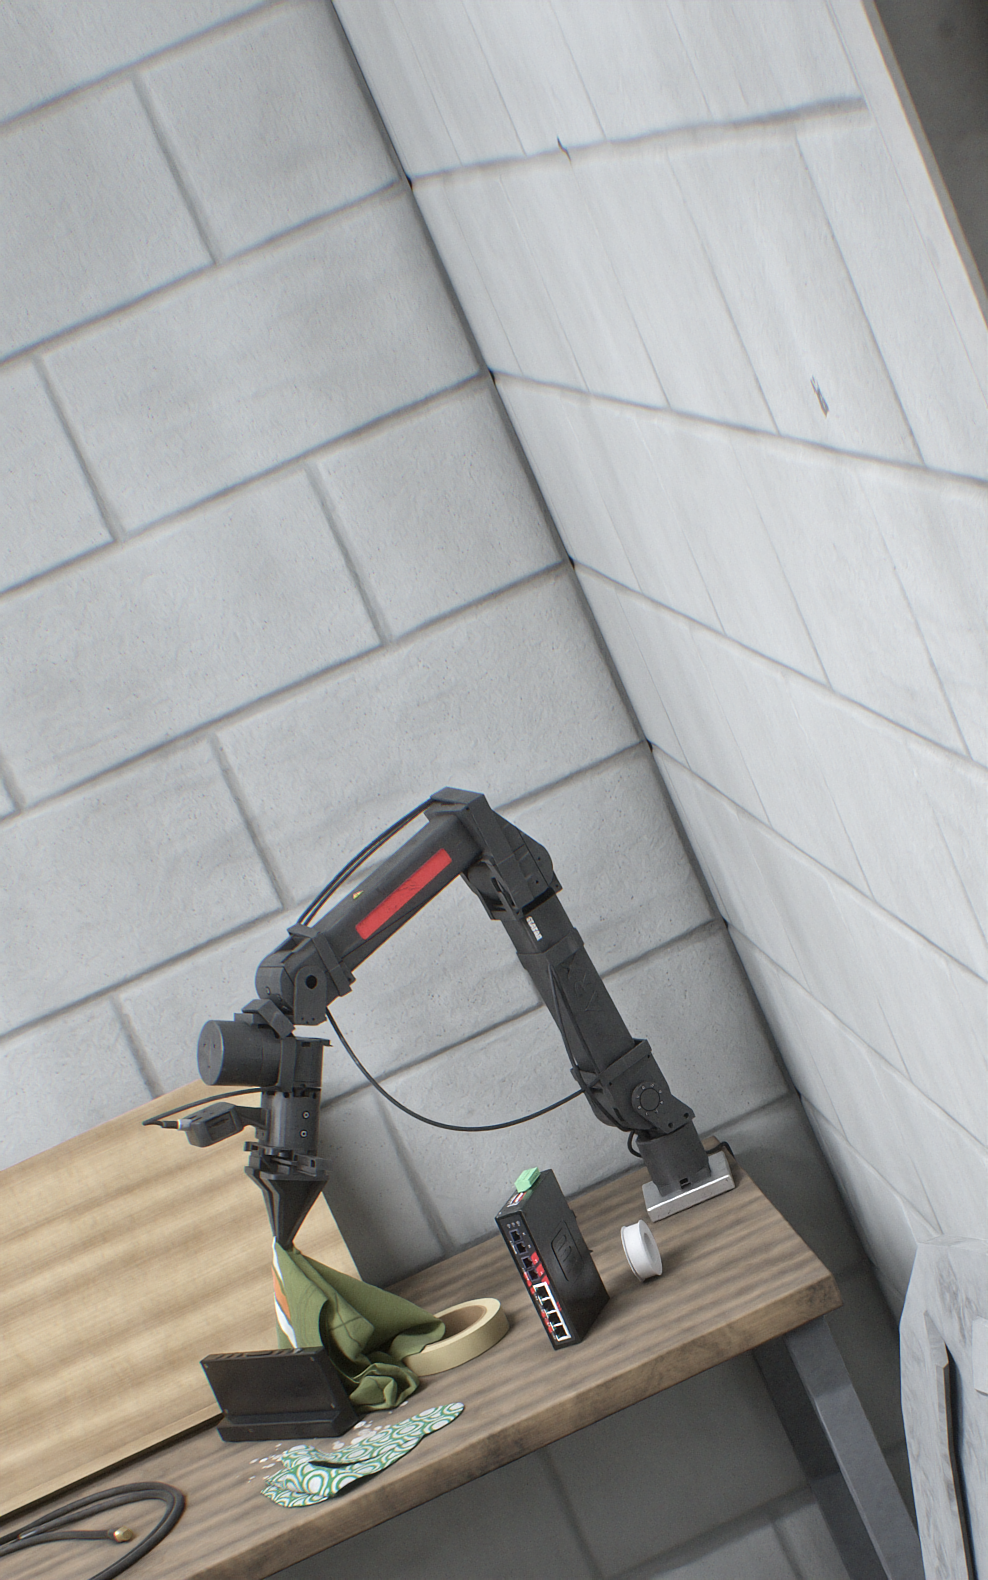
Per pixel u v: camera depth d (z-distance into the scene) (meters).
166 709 3.987
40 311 3.877
